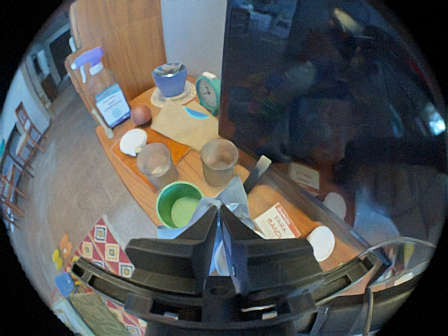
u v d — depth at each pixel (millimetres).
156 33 372
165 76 330
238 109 200
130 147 279
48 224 464
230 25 107
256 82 149
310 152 164
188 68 487
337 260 205
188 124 333
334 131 122
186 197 267
